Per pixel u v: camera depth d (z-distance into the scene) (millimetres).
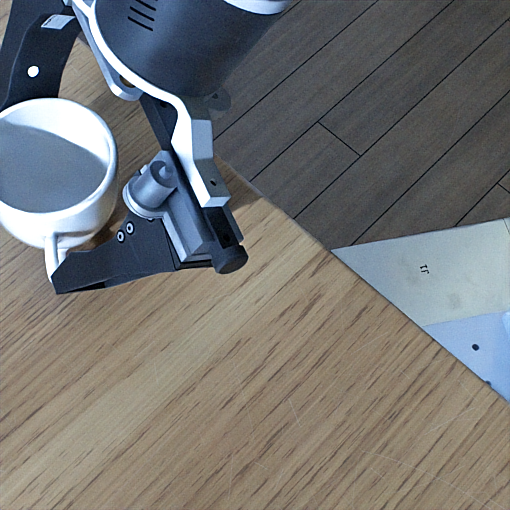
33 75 424
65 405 424
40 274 450
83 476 412
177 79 341
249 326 445
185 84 344
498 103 1425
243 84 1413
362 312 452
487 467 424
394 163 1370
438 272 771
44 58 422
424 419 431
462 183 1362
